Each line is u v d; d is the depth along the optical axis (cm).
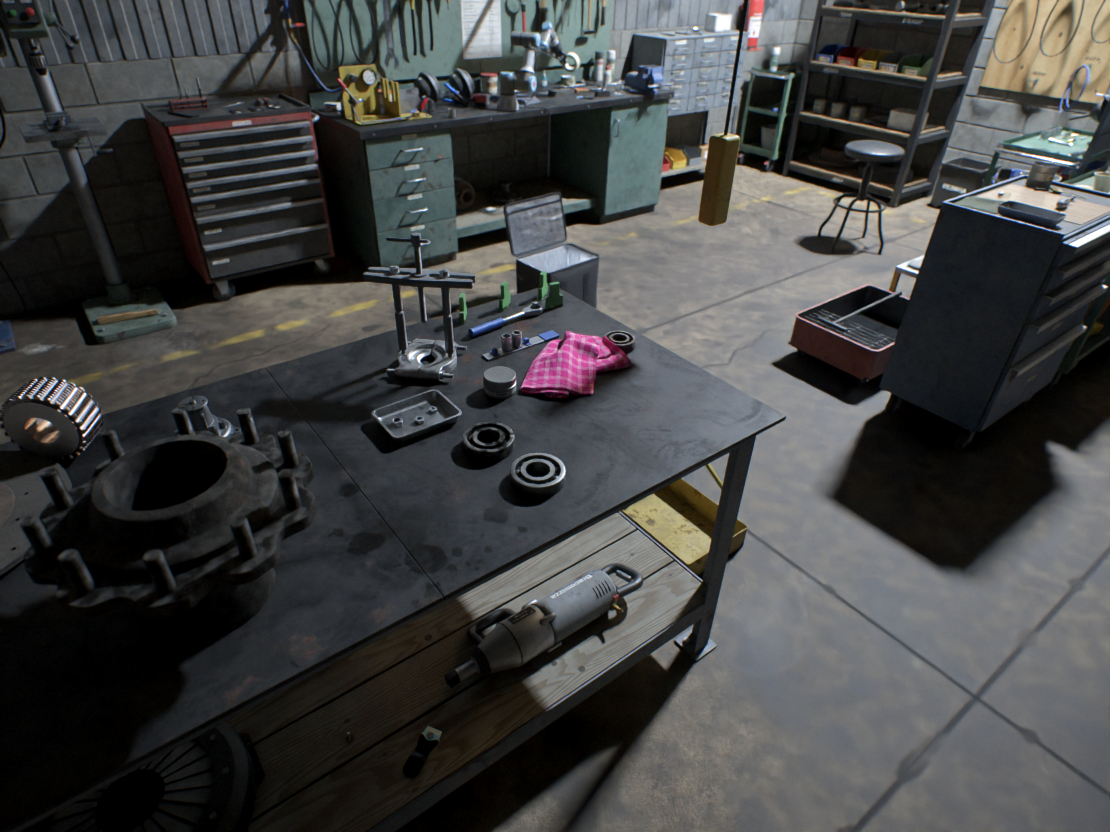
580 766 175.4
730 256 466.5
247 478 100.9
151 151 377.5
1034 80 503.7
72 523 95.2
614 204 508.3
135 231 390.7
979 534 248.1
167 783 138.6
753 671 199.3
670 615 187.0
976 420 274.6
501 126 500.6
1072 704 192.5
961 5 529.6
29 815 83.5
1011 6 503.1
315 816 142.4
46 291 378.2
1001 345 257.8
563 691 167.4
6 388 314.9
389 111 398.5
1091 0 466.7
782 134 631.7
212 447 104.2
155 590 88.3
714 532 185.3
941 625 214.3
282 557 118.8
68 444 136.5
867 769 176.1
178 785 138.4
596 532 212.8
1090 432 302.5
